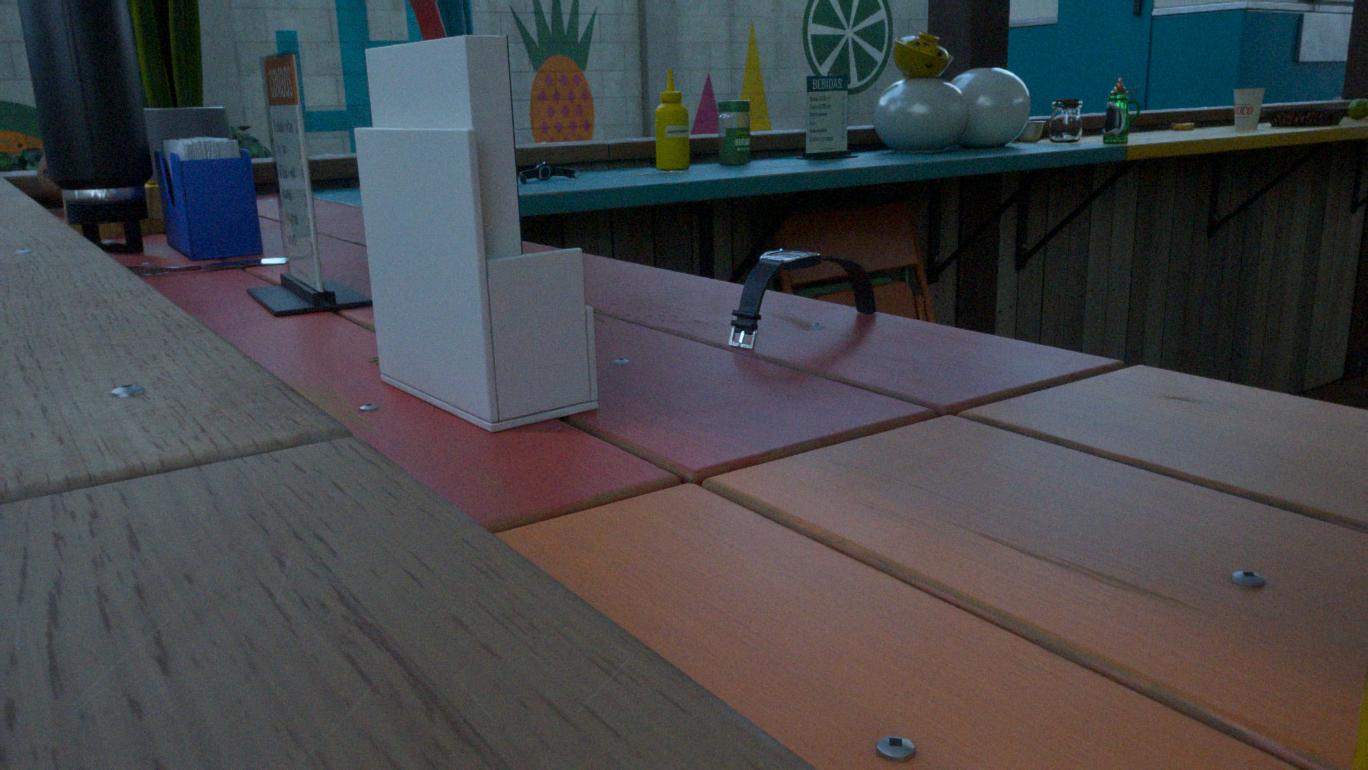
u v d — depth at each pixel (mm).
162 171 1047
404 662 159
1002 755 217
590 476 385
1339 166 3668
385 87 475
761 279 574
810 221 2341
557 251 442
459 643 165
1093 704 234
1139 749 218
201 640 168
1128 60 7186
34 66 988
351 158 1803
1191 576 293
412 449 422
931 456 395
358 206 1473
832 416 448
